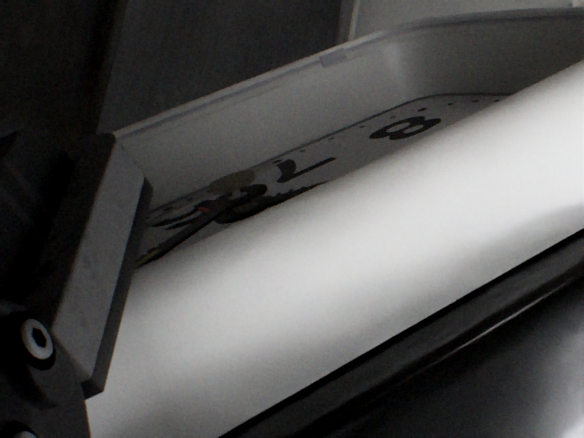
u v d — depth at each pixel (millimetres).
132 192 107
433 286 126
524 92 135
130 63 610
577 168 138
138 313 106
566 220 138
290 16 728
